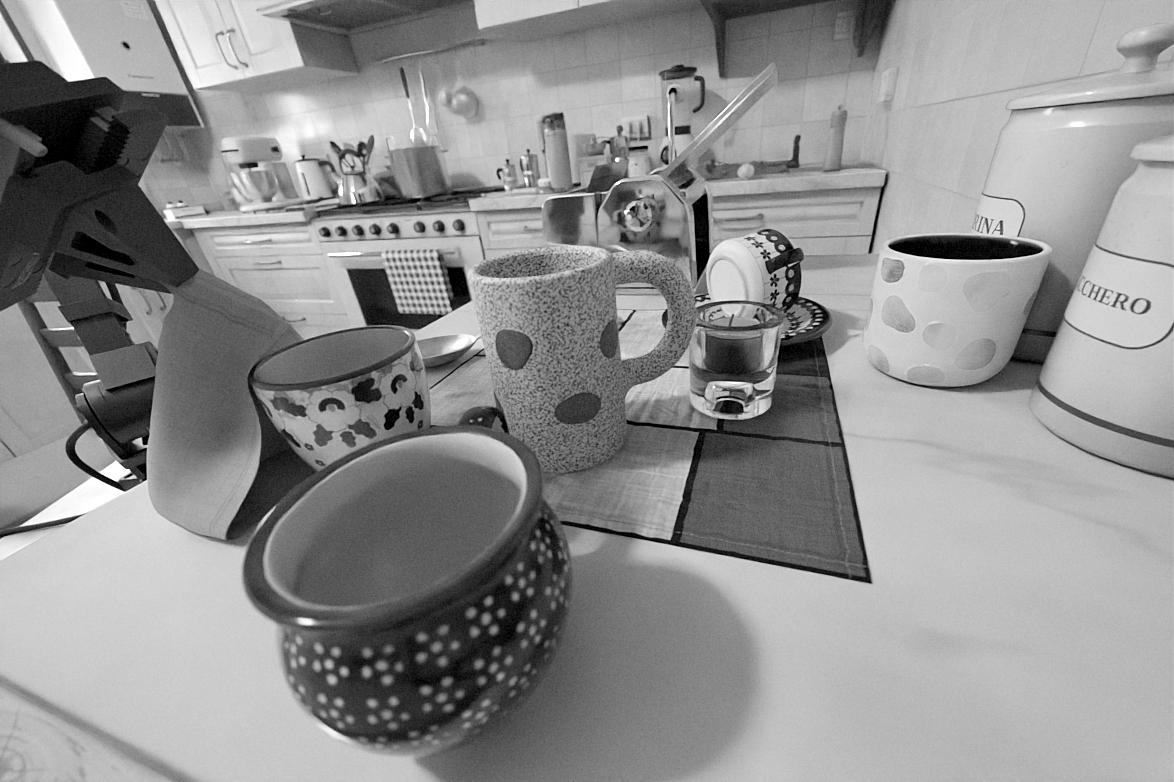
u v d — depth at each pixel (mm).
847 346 391
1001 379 321
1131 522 203
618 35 1873
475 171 2352
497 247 1869
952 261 272
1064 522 206
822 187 1386
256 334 268
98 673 183
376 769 145
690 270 545
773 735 144
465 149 2312
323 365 300
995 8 737
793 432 285
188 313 242
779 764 137
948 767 133
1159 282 202
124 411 453
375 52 2218
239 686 173
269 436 293
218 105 2650
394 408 257
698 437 289
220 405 257
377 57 2226
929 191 973
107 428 448
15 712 151
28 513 967
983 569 189
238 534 246
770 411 309
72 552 248
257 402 283
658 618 183
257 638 191
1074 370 242
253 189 2382
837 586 188
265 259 2322
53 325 1969
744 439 283
